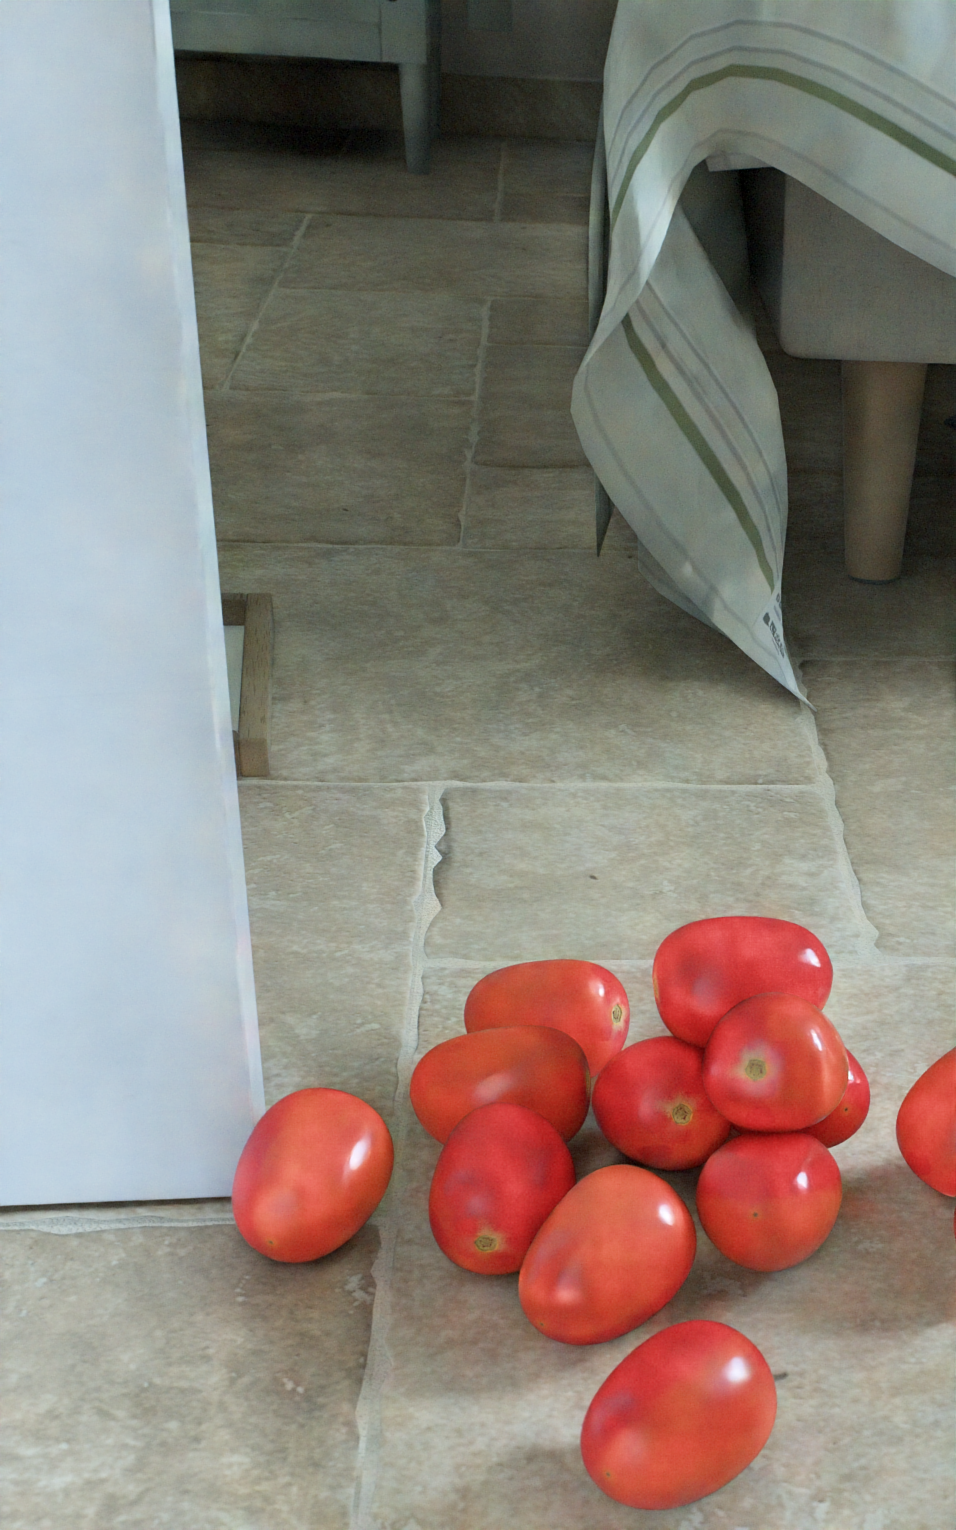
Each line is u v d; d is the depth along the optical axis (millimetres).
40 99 655
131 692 744
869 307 1366
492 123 3180
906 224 1233
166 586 730
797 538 1640
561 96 3177
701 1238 857
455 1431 749
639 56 1180
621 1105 855
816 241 1343
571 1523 714
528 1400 766
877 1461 751
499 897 1097
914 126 1214
